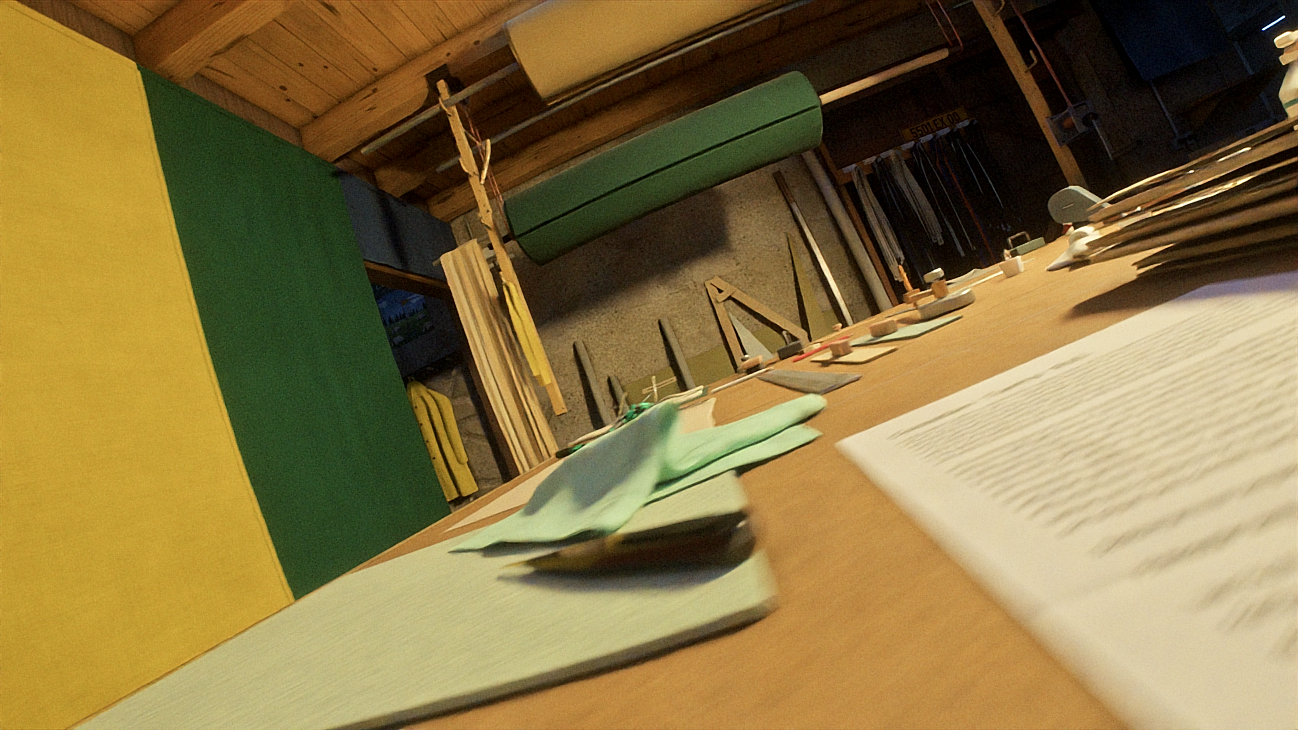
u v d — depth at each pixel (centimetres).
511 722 8.9
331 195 193.3
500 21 181.7
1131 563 6.2
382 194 236.1
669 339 284.4
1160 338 14.4
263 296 140.0
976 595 7.3
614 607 12.1
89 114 102.8
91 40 108.4
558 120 276.7
